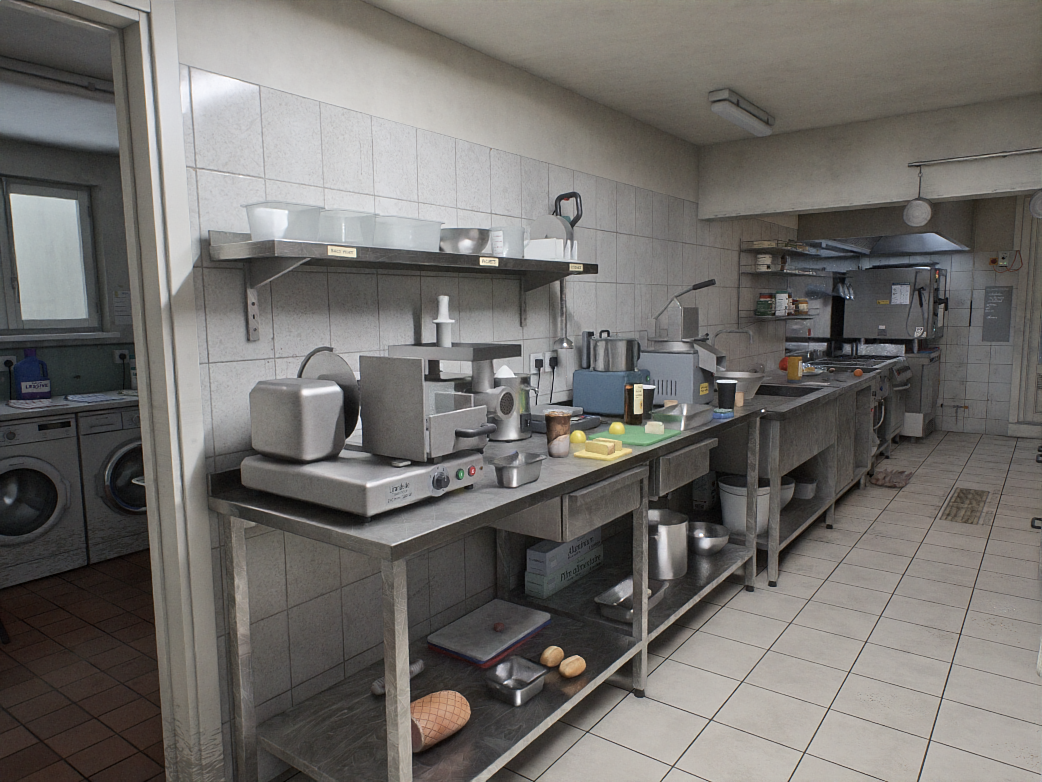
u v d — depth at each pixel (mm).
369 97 2270
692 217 4307
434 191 2529
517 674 2253
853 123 3817
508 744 1917
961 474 5742
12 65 2698
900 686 2598
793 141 4005
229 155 1903
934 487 5352
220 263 1900
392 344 2411
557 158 3128
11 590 3605
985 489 5280
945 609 3240
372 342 2340
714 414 3032
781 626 3085
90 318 4456
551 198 3109
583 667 2269
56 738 2352
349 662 2344
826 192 3929
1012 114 3412
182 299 1810
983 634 2996
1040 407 7196
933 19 2440
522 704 2107
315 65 2102
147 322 1828
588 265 2815
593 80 3034
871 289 7090
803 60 2826
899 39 2619
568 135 3186
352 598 2337
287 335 2079
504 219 2856
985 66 2940
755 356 5373
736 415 3113
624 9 2313
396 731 1560
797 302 5468
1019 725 2357
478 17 2360
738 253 4960
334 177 2180
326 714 2070
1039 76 3087
